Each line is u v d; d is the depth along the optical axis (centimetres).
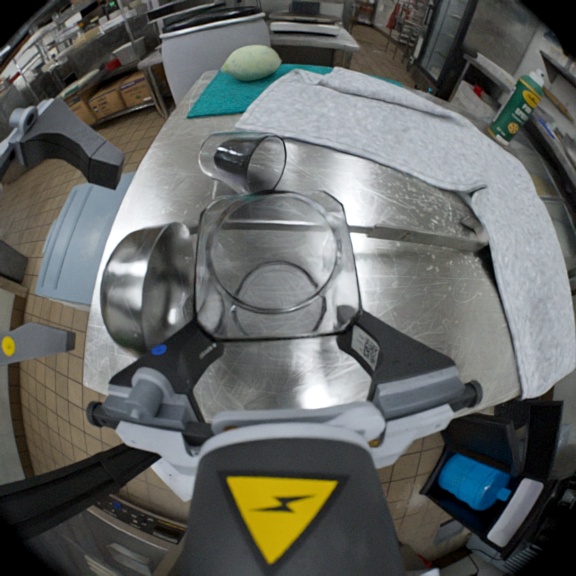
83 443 80.2
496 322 18.7
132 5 48.5
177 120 27.3
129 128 153.5
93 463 17.6
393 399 7.5
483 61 61.6
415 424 6.6
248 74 27.0
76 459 75.3
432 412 6.9
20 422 70.9
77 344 98.5
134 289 9.9
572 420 41.8
